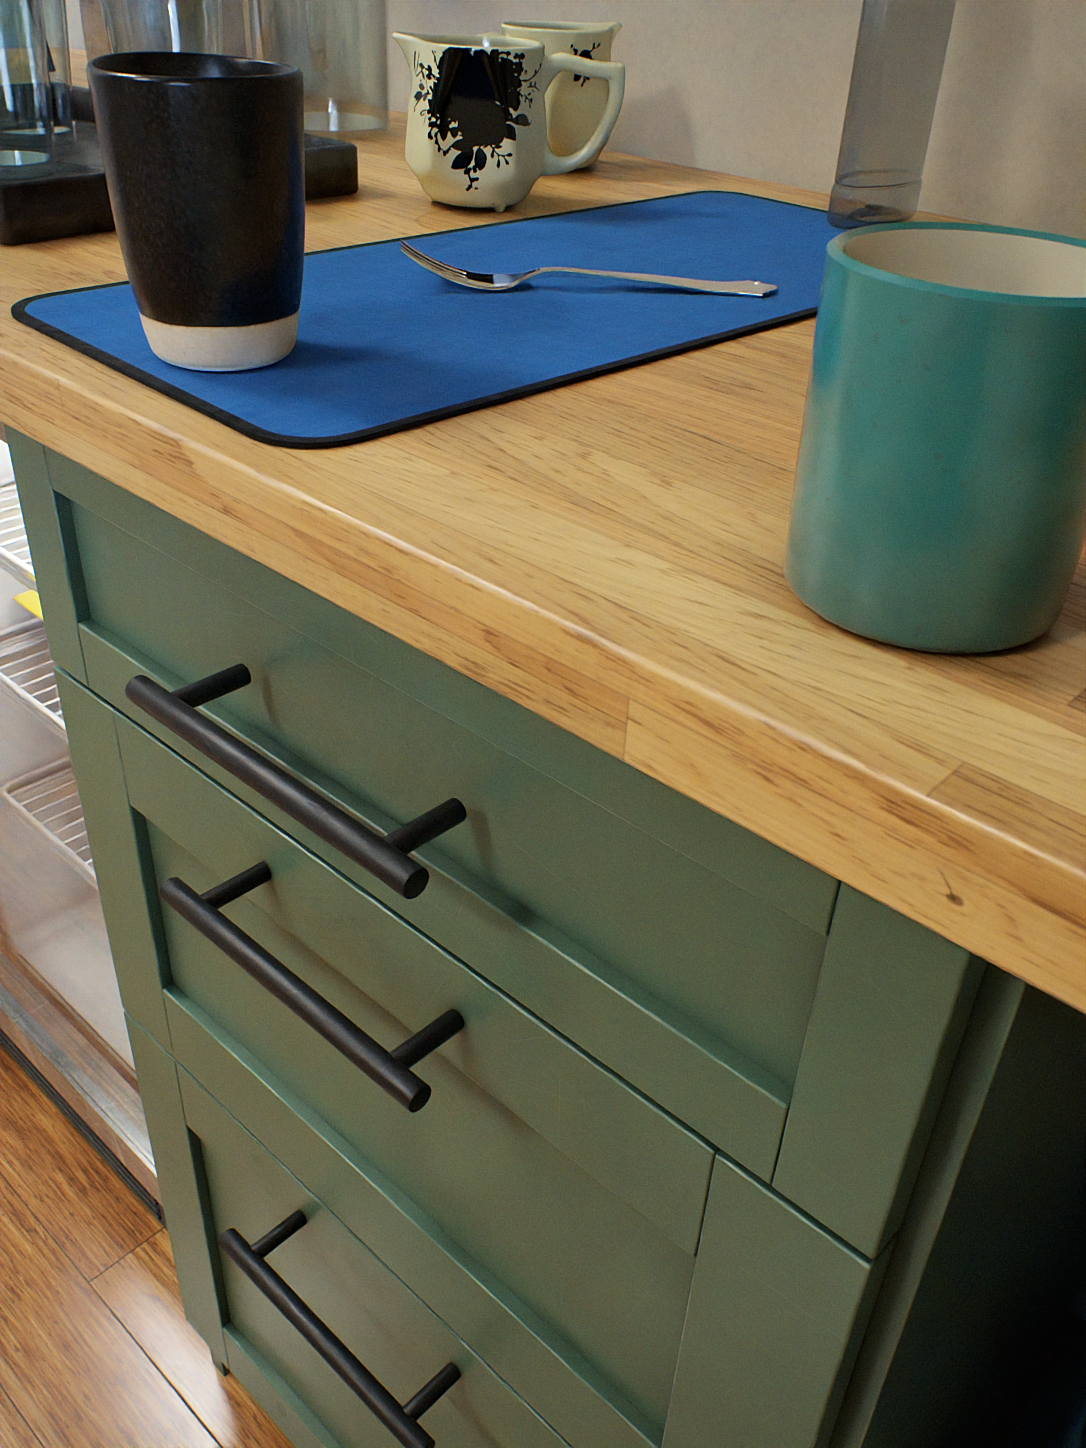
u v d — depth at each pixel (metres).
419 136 0.756
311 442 0.428
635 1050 0.424
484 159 0.747
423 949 0.498
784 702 0.303
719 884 0.374
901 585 0.315
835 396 0.308
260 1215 0.789
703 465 0.432
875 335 0.291
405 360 0.509
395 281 0.615
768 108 0.912
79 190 0.665
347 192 0.799
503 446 0.439
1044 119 0.787
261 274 0.463
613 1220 0.492
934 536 0.305
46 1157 1.231
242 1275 0.866
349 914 0.531
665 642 0.325
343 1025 0.486
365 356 0.511
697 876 0.380
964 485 0.296
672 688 0.314
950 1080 0.356
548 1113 0.479
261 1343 0.897
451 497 0.399
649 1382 0.522
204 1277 0.905
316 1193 0.684
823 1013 0.353
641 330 0.561
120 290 0.579
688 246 0.709
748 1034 0.391
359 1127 0.629
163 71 0.473
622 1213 0.485
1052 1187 0.588
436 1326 0.638
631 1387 0.534
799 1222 0.397
